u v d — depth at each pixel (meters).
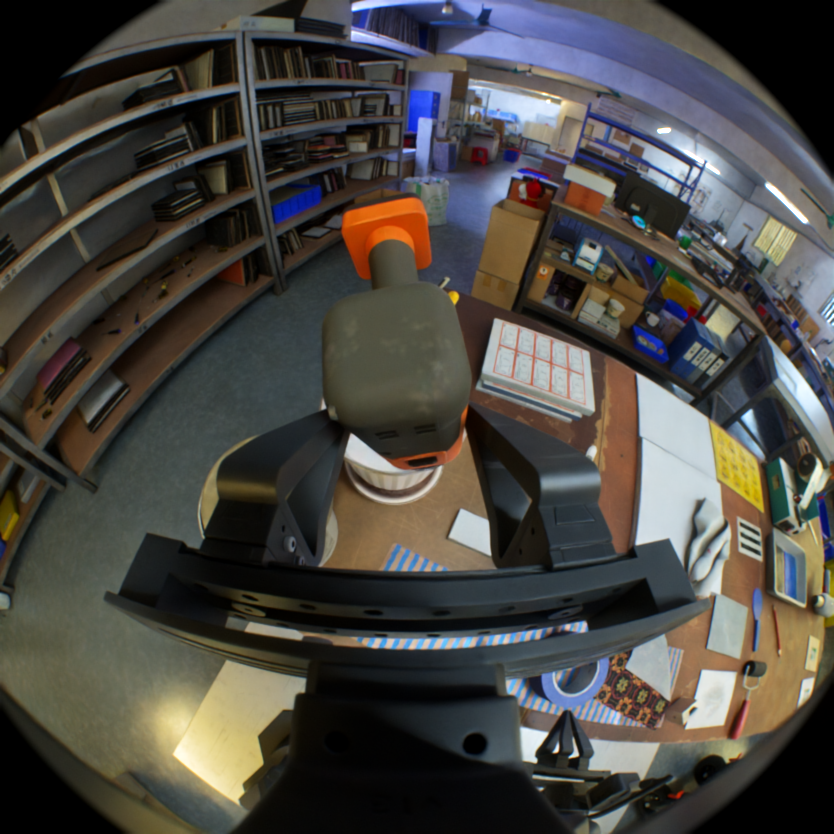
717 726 0.210
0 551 0.592
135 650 0.754
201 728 0.320
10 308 0.632
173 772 0.469
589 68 2.049
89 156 0.623
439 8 1.516
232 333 1.748
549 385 0.592
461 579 0.063
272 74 0.861
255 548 0.064
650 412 0.622
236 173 1.194
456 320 0.100
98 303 1.235
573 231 1.876
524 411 0.602
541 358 0.634
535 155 7.925
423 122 3.197
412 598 0.058
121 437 1.287
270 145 1.475
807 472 0.387
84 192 0.746
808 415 0.736
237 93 0.774
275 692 0.397
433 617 0.062
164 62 0.456
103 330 1.076
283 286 1.966
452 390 0.091
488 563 0.440
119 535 1.012
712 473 0.538
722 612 0.357
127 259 0.864
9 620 0.510
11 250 0.351
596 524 0.068
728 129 1.424
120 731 0.496
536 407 0.601
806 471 0.392
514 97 8.043
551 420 0.595
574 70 2.208
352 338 0.097
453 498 0.496
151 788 0.365
